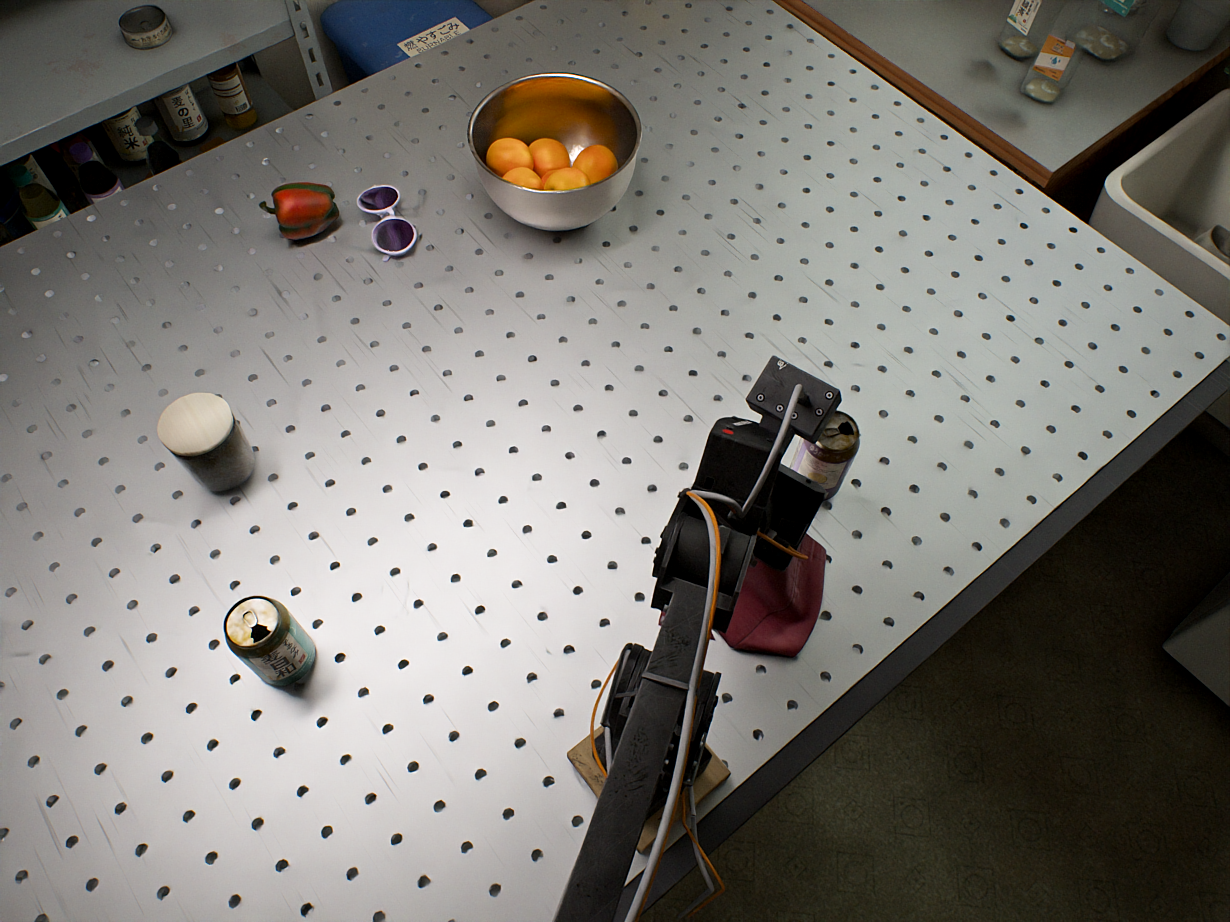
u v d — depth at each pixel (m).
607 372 1.215
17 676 1.002
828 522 1.110
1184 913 1.637
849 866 1.668
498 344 1.235
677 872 0.917
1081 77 1.541
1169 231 1.425
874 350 1.239
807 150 1.430
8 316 1.247
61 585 1.055
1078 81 1.536
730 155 1.422
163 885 0.902
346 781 0.953
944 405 1.196
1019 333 1.257
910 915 1.629
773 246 1.330
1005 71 1.546
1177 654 1.802
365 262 1.304
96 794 0.943
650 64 1.527
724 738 0.980
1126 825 1.709
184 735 0.973
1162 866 1.675
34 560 1.070
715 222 1.352
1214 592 1.855
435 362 1.219
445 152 1.417
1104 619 1.911
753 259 1.332
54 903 0.892
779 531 0.829
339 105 1.479
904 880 1.657
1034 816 1.715
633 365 1.221
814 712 0.995
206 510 1.106
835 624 1.045
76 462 1.136
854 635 1.039
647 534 1.098
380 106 1.471
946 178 1.404
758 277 1.300
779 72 1.522
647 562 1.080
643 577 1.071
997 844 1.690
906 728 1.793
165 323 1.248
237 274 1.289
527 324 1.253
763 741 0.979
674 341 1.242
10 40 1.519
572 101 1.352
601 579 1.069
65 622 1.033
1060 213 1.371
